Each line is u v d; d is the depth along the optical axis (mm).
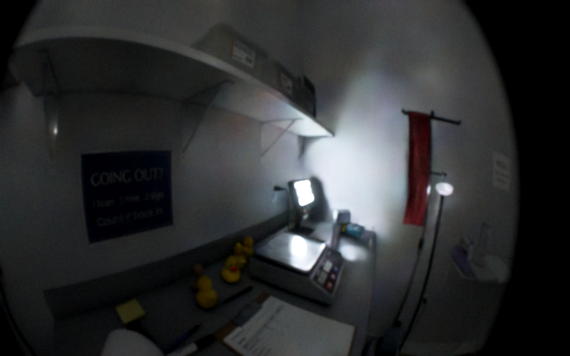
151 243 500
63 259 256
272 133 971
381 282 975
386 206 956
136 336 169
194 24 500
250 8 709
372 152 995
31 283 138
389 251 943
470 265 314
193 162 605
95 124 323
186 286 539
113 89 325
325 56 1107
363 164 1047
